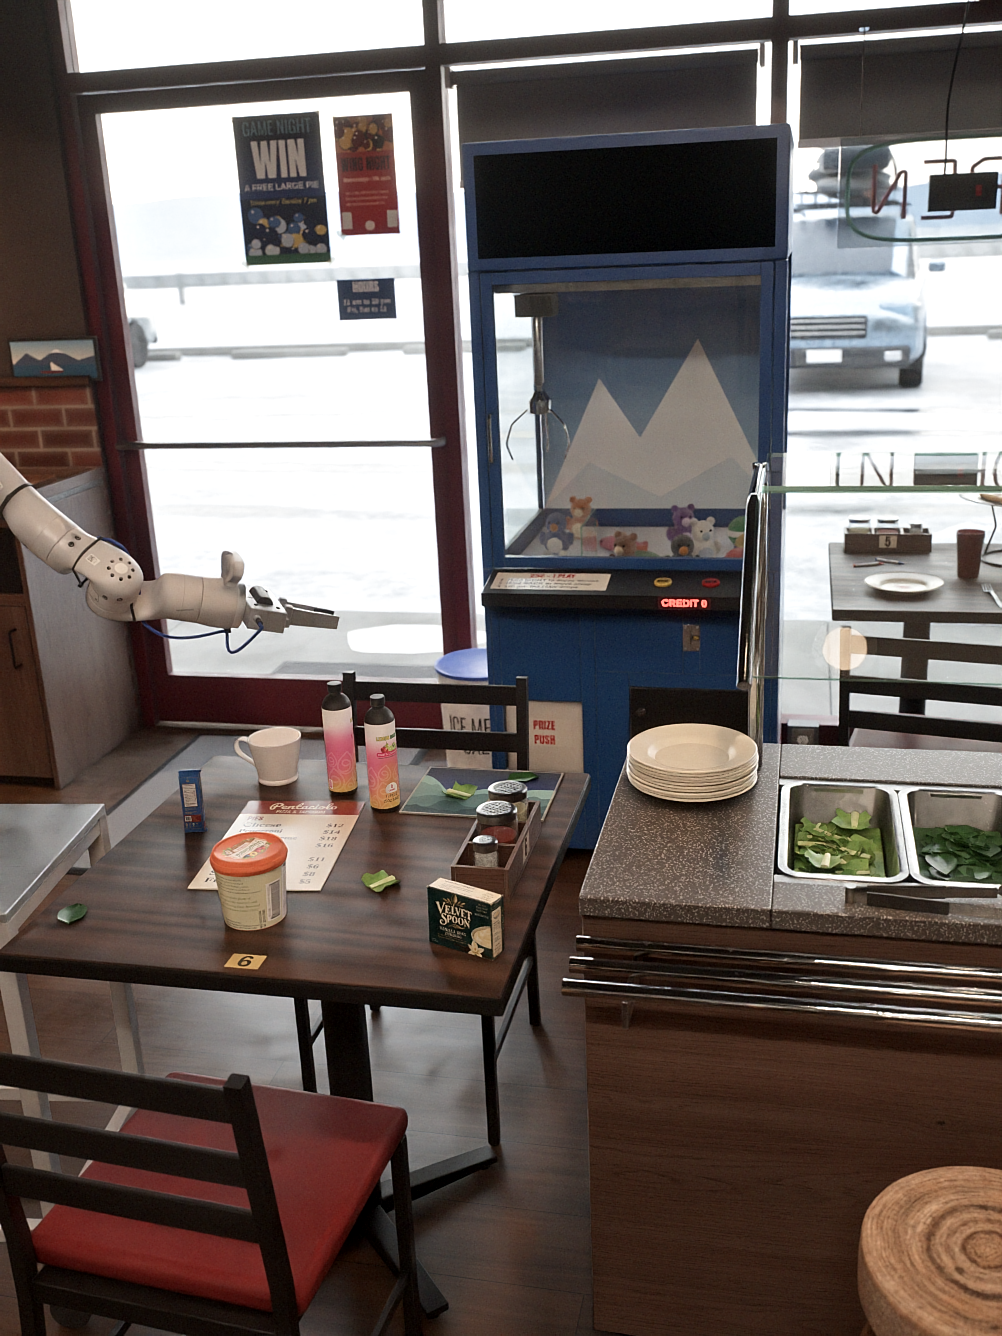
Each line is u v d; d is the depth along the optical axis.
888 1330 1.414
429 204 4.129
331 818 2.289
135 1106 1.516
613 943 1.743
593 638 3.487
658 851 1.878
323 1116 1.950
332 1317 2.192
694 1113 1.855
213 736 4.776
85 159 4.330
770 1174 1.859
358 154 4.147
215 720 4.891
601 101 3.916
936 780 2.069
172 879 2.102
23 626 4.223
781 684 4.044
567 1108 2.685
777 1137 1.837
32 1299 1.730
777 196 3.047
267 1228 1.540
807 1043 1.780
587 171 3.122
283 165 4.210
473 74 3.934
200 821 2.250
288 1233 1.723
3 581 4.193
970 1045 1.727
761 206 3.061
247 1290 1.645
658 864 1.840
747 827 1.939
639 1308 1.985
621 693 3.518
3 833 2.216
